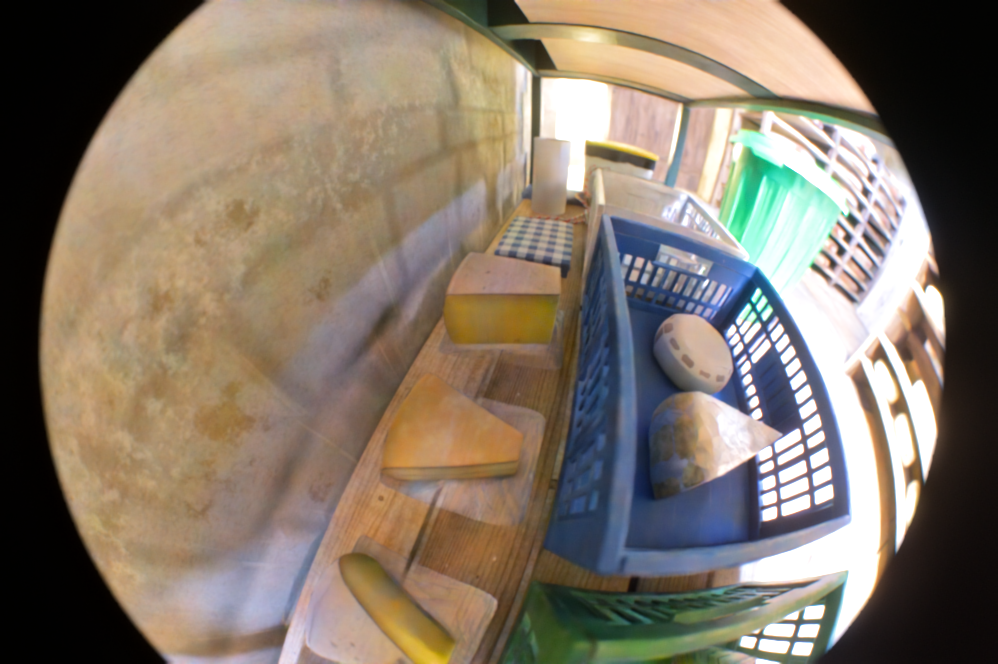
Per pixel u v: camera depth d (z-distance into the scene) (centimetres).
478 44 32.5
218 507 12.8
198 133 5.2
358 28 10.5
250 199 13.5
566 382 33.5
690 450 17.1
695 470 15.9
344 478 36.0
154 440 7.1
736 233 55.1
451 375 34.9
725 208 57.8
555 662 5.1
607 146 76.6
